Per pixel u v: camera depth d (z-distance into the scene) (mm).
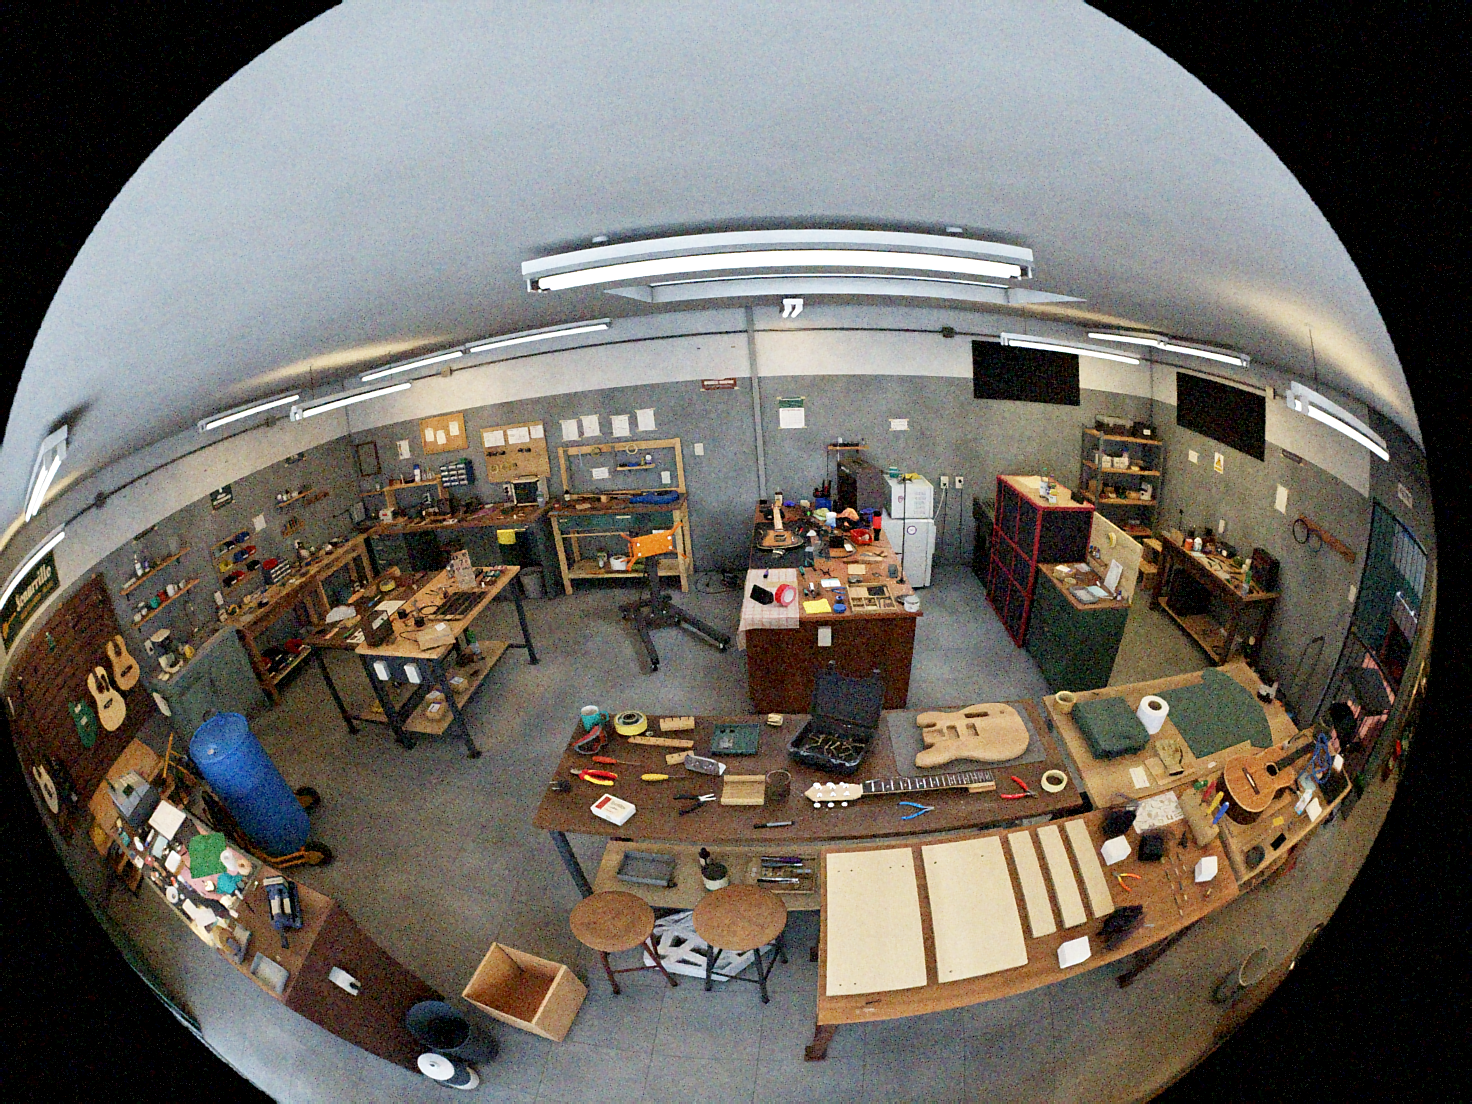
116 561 2211
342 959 1100
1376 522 1229
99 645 1906
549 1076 1250
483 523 5140
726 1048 1458
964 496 5243
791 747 2025
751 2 189
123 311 304
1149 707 1845
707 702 3813
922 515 4853
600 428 5315
